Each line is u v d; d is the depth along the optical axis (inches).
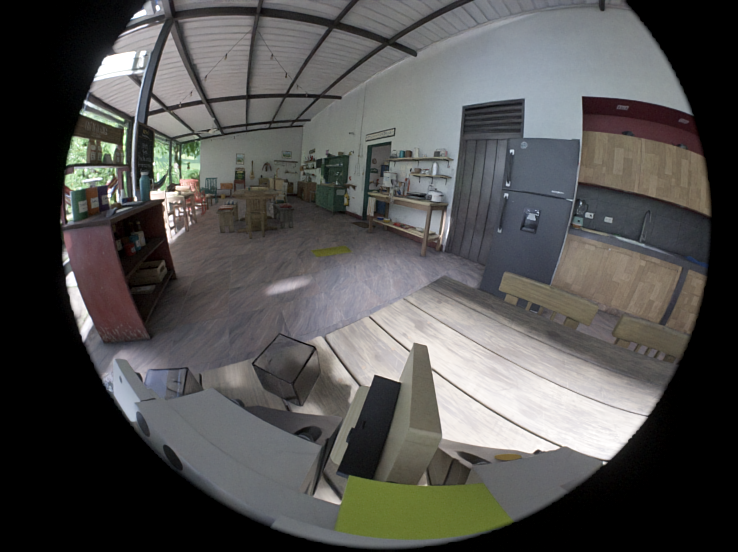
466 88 99.28
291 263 87.13
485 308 19.88
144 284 36.69
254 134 302.07
